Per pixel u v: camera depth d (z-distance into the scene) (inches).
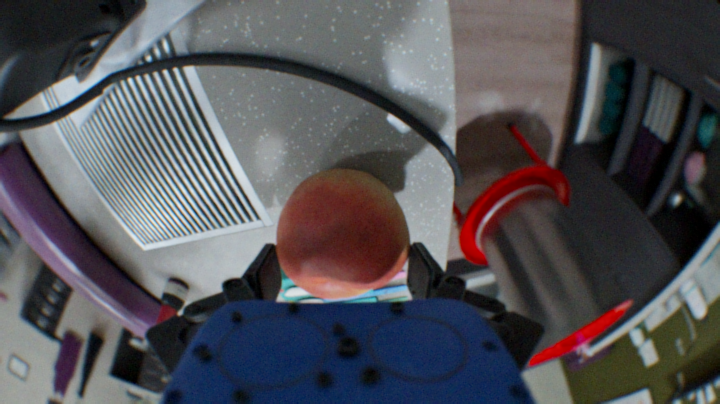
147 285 10.43
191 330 3.34
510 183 29.13
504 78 31.09
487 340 2.46
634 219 21.68
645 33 10.30
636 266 21.33
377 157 6.43
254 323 2.77
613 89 23.58
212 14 3.62
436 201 7.58
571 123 34.88
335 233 4.57
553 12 22.25
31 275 40.11
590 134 32.12
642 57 13.31
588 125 30.91
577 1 19.61
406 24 4.19
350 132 5.90
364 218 4.69
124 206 6.80
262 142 5.89
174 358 2.58
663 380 16.08
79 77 3.15
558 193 31.03
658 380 17.63
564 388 54.28
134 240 8.01
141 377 64.12
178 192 6.68
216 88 4.79
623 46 15.06
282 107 5.33
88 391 48.39
